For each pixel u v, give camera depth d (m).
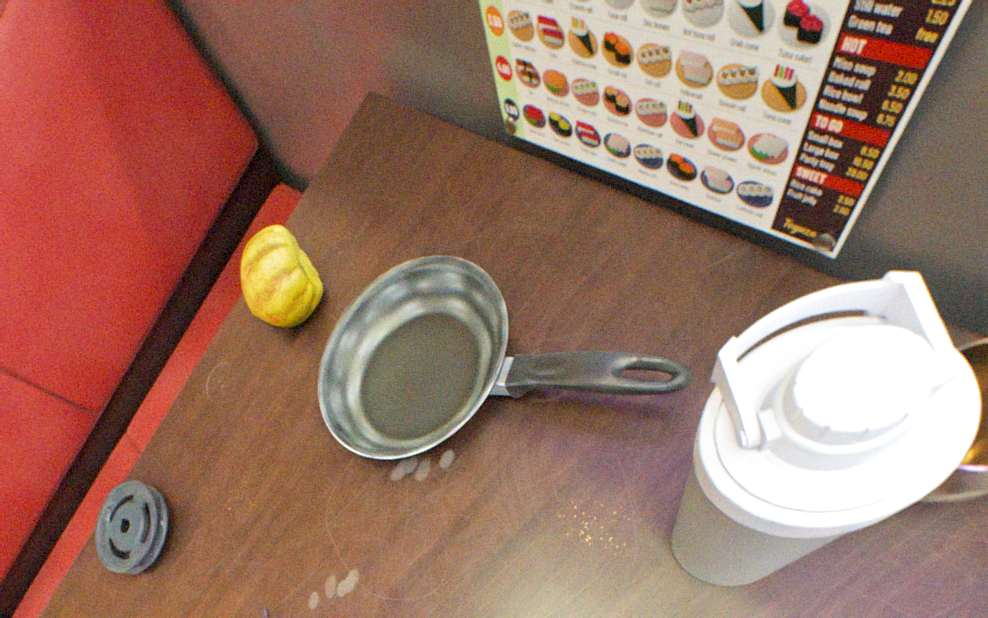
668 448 0.391
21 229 0.811
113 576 0.700
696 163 0.361
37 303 0.890
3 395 0.953
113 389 1.089
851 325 0.194
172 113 0.834
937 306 0.337
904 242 0.319
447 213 0.507
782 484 0.196
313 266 0.584
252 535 0.586
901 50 0.239
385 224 0.542
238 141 0.924
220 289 1.079
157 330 1.105
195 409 0.655
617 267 0.423
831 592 0.336
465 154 0.504
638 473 0.399
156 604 0.652
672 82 0.327
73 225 0.849
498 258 0.475
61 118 0.755
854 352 0.167
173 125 0.845
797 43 0.265
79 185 0.820
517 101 0.432
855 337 0.168
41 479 1.111
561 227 0.450
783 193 0.334
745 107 0.308
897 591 0.321
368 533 0.511
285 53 0.669
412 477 0.494
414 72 0.518
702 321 0.389
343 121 0.706
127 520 0.649
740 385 0.195
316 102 0.717
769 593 0.352
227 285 1.068
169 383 1.125
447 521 0.472
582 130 0.408
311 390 0.566
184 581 0.631
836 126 0.282
